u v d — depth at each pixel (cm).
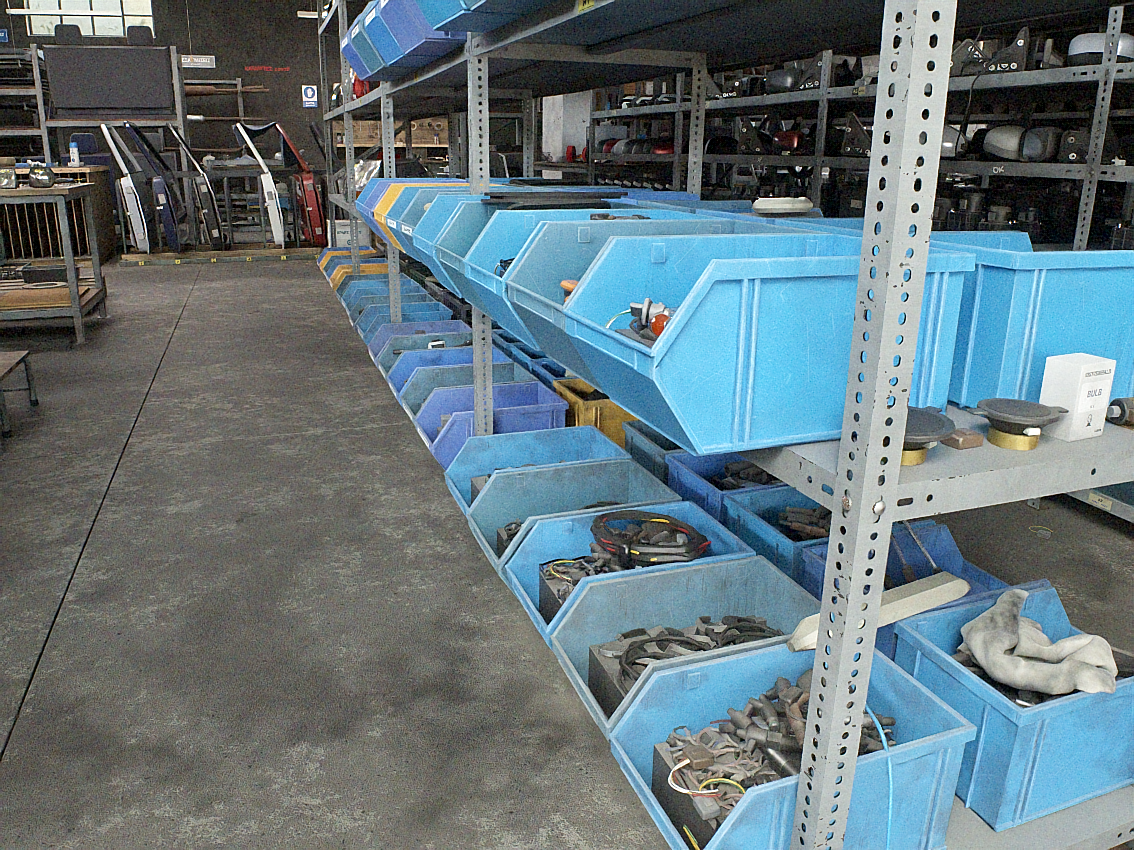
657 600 142.9
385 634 178.1
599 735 147.8
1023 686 117.0
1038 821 114.3
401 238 242.7
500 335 332.9
